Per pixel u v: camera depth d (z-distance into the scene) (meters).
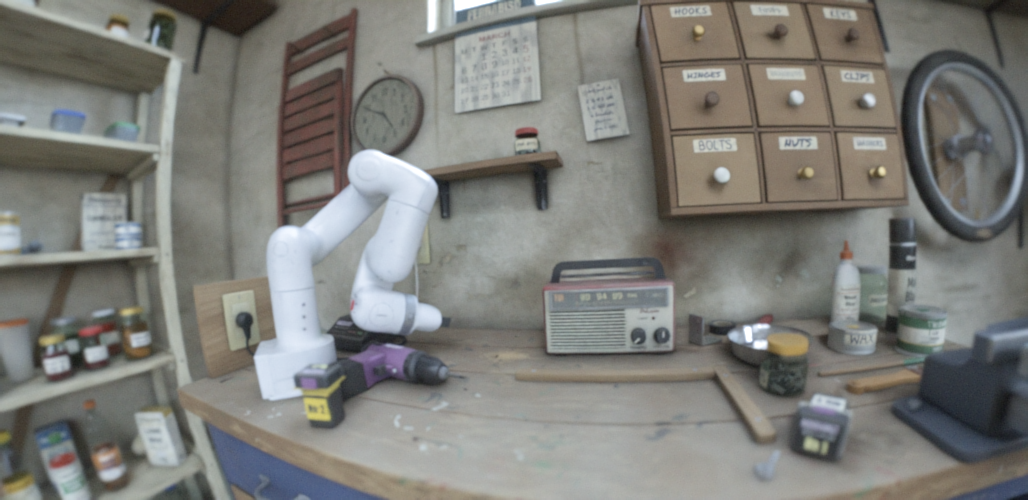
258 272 1.171
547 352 0.643
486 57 0.848
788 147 0.525
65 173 0.570
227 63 1.143
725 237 0.732
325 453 0.326
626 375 0.492
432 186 0.575
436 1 0.955
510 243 0.875
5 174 0.395
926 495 0.156
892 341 0.428
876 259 0.617
